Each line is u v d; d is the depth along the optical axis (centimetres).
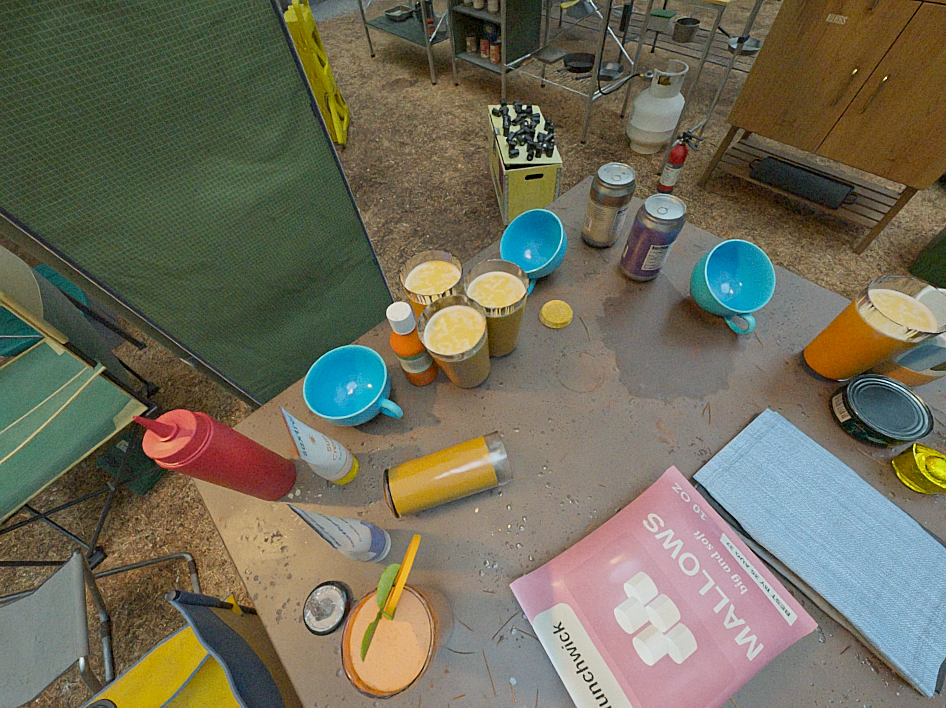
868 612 34.5
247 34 35.5
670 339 53.7
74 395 98.6
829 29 144.1
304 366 66.2
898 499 41.0
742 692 33.5
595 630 31.9
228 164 40.5
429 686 35.0
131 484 143.8
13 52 27.2
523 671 35.2
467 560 40.3
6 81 27.8
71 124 31.3
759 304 50.5
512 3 244.4
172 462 31.3
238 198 42.6
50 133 30.8
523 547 40.7
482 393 50.9
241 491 39.8
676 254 62.5
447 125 280.2
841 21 140.8
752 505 40.3
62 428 124.2
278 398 52.4
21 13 26.4
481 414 49.3
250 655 71.1
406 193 238.4
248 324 53.8
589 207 59.3
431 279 47.7
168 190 38.4
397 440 48.0
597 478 44.1
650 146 239.1
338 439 48.6
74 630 86.2
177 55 33.0
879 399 44.0
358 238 58.4
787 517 39.5
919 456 40.9
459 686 34.9
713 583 32.6
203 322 49.1
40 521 142.3
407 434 48.4
